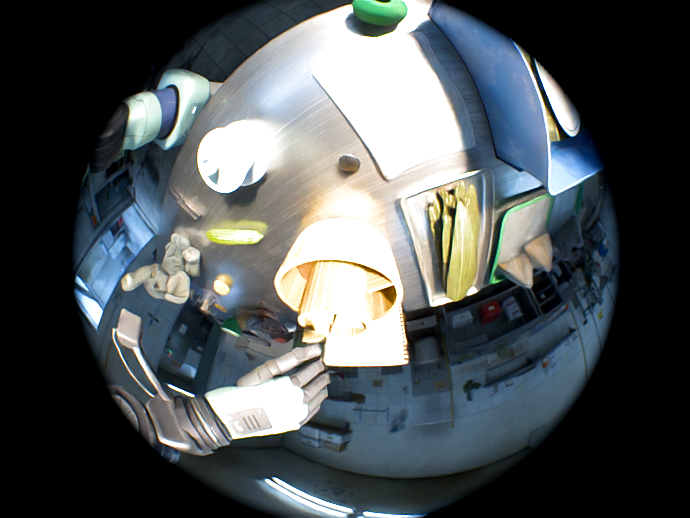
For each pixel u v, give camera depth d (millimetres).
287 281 310
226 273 461
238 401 81
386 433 1381
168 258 303
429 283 419
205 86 127
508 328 1515
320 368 161
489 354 1482
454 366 1702
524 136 76
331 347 412
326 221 285
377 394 1973
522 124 67
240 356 2160
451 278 337
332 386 2404
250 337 1434
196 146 179
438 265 366
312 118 175
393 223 296
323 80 127
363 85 134
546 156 57
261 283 477
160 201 1044
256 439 1310
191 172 216
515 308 1393
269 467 677
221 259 411
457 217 224
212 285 542
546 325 1005
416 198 255
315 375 160
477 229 257
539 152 66
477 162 188
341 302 219
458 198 214
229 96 127
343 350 400
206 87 132
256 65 96
